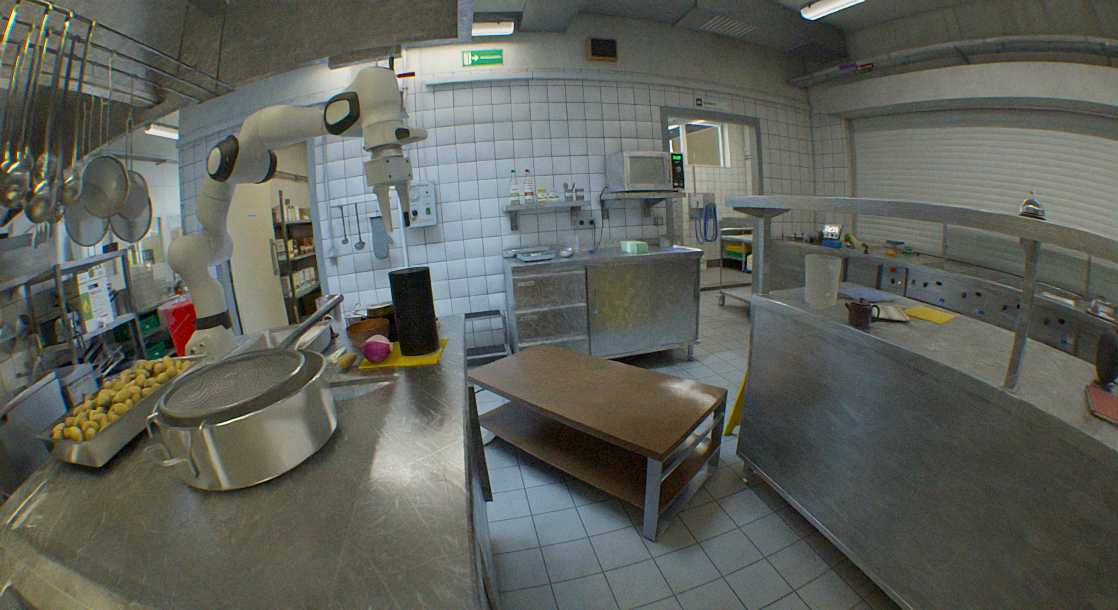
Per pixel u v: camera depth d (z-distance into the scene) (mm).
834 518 1060
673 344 3088
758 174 3546
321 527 392
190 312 1093
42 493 232
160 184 3987
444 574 327
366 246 2967
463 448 548
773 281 3766
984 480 517
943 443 668
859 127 2994
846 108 2809
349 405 718
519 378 2019
